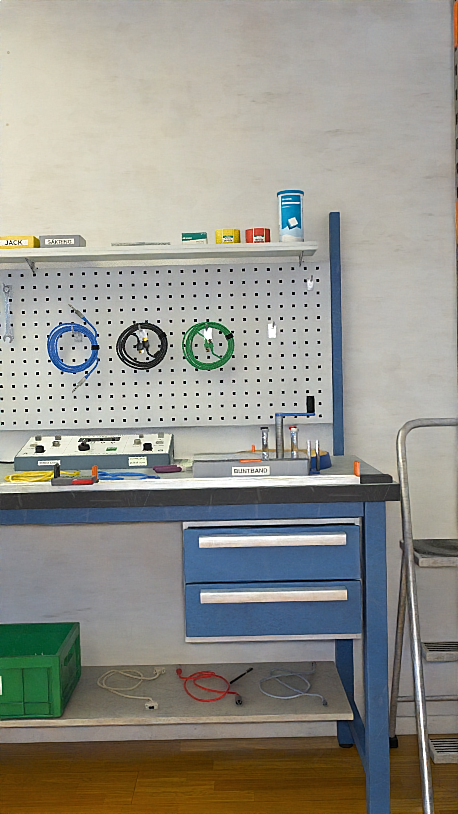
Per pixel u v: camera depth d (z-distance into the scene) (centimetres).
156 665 255.8
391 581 260.8
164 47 254.0
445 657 209.5
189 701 226.9
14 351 254.8
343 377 258.1
